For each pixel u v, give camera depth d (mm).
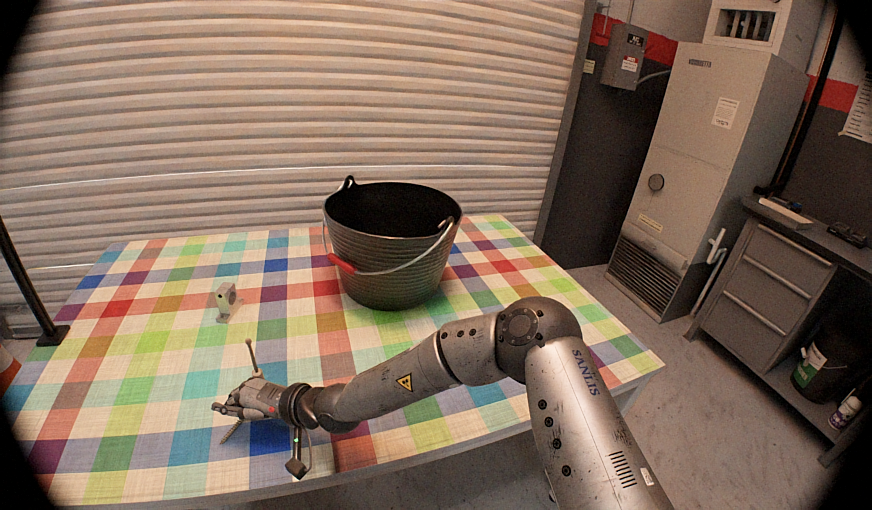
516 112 1704
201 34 1116
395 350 719
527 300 332
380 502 1063
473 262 1063
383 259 713
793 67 1359
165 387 551
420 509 1056
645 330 2001
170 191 1337
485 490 1133
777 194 1809
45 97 975
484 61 1531
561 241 2392
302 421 435
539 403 269
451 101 1571
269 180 1466
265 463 472
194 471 435
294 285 871
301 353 679
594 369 281
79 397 484
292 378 622
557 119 1806
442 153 1692
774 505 1012
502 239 1218
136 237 1366
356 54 1350
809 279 1274
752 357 1546
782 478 1111
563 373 272
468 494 1117
